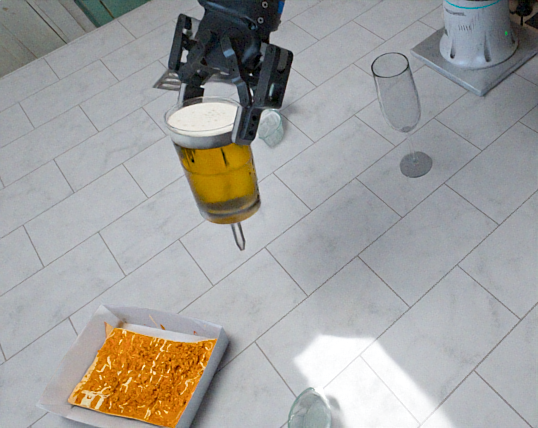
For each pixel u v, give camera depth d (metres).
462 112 0.858
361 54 0.985
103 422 0.583
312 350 0.636
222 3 0.419
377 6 1.077
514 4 2.239
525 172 0.765
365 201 0.768
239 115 0.451
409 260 0.698
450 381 0.594
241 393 0.614
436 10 1.044
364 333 0.642
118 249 0.768
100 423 0.578
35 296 0.734
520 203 0.733
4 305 0.731
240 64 0.443
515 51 0.915
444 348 0.618
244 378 0.625
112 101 0.987
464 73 0.895
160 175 0.851
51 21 1.445
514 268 0.672
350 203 0.769
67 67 1.075
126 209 0.815
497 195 0.746
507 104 0.856
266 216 0.773
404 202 0.758
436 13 1.037
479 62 0.889
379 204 0.761
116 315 0.676
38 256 0.778
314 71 0.970
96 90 1.014
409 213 0.745
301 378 0.617
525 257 0.679
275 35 1.057
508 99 0.863
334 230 0.742
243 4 0.423
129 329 0.683
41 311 0.718
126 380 0.621
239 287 0.703
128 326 0.686
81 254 0.770
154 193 0.828
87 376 0.634
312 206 0.774
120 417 0.608
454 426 0.564
